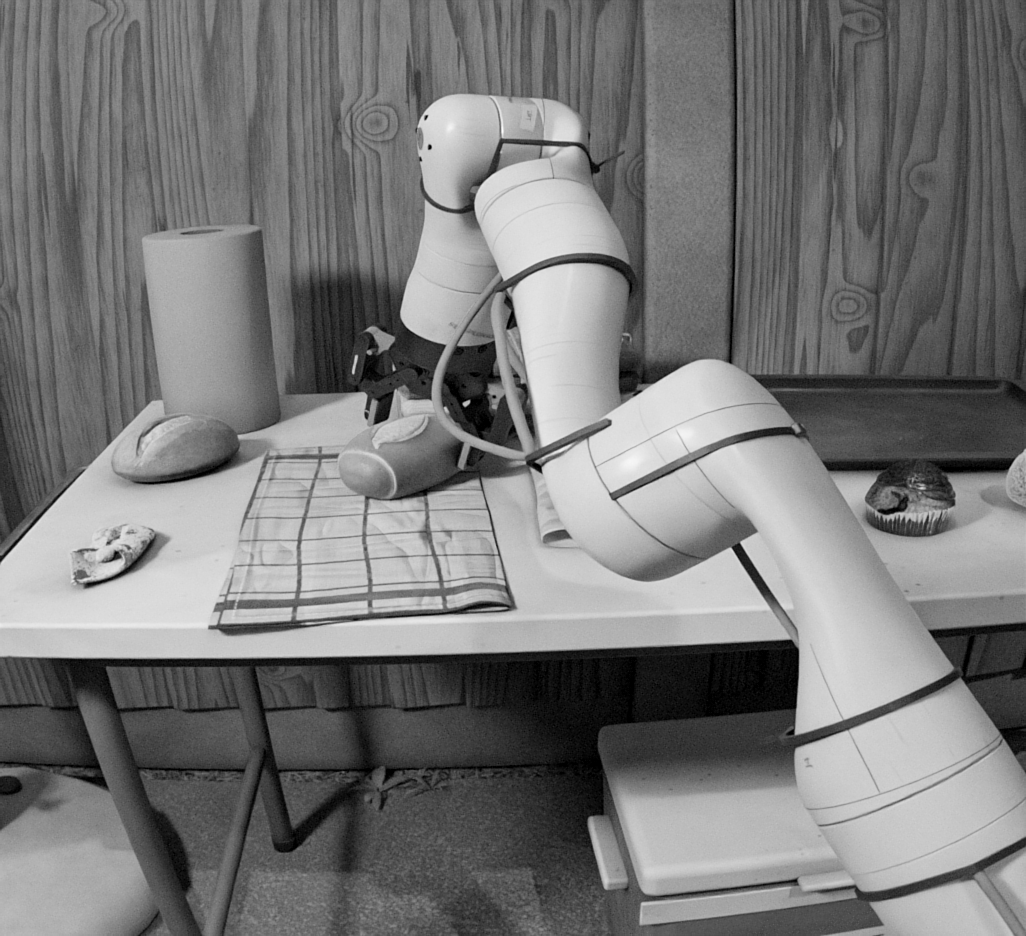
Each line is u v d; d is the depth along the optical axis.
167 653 0.675
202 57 1.114
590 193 0.612
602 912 1.268
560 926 1.243
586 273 0.573
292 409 1.124
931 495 0.768
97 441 1.313
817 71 1.149
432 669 1.480
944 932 0.401
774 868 0.937
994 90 1.163
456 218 0.690
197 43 1.106
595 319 0.571
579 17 1.117
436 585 0.714
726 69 1.139
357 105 1.146
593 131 1.178
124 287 1.226
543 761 1.585
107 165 1.160
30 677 1.468
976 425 1.026
